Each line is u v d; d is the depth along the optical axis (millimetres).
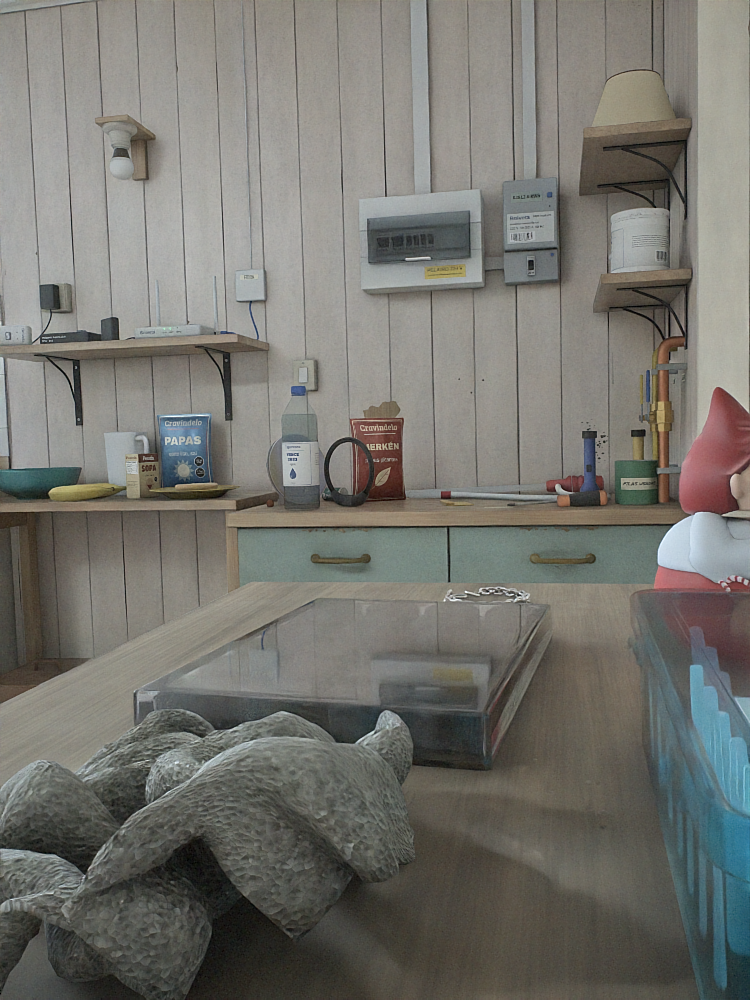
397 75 2255
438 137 2246
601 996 216
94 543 2526
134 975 198
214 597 2465
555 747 386
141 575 2504
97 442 2500
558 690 471
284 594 787
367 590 795
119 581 2520
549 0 2168
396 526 1892
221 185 2373
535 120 2181
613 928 245
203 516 2453
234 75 2341
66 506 2153
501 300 2246
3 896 217
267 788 208
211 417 2362
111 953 197
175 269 2415
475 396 2279
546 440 2250
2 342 2286
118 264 2447
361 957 234
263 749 211
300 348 2361
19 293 2514
